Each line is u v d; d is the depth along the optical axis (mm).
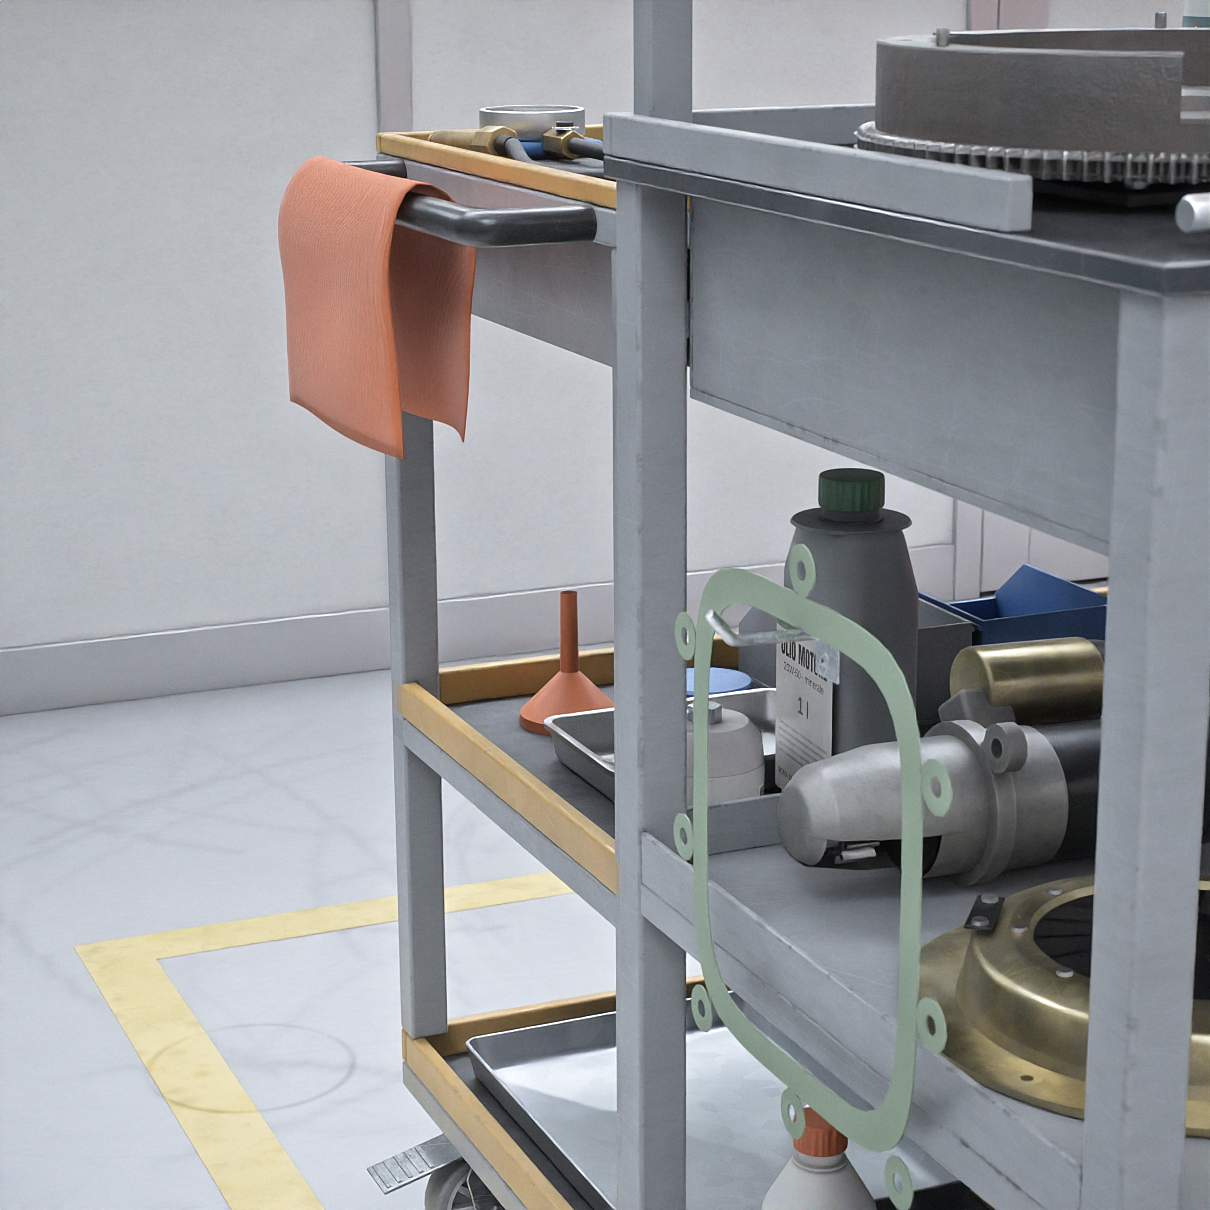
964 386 1122
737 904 1331
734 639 1176
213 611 3547
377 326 1601
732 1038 2070
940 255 1129
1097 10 3879
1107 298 1015
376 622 3637
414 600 1929
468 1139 1914
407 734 1943
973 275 1106
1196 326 937
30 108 3295
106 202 3360
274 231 3457
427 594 1932
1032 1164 1082
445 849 2946
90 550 3459
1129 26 3907
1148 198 1094
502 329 3618
